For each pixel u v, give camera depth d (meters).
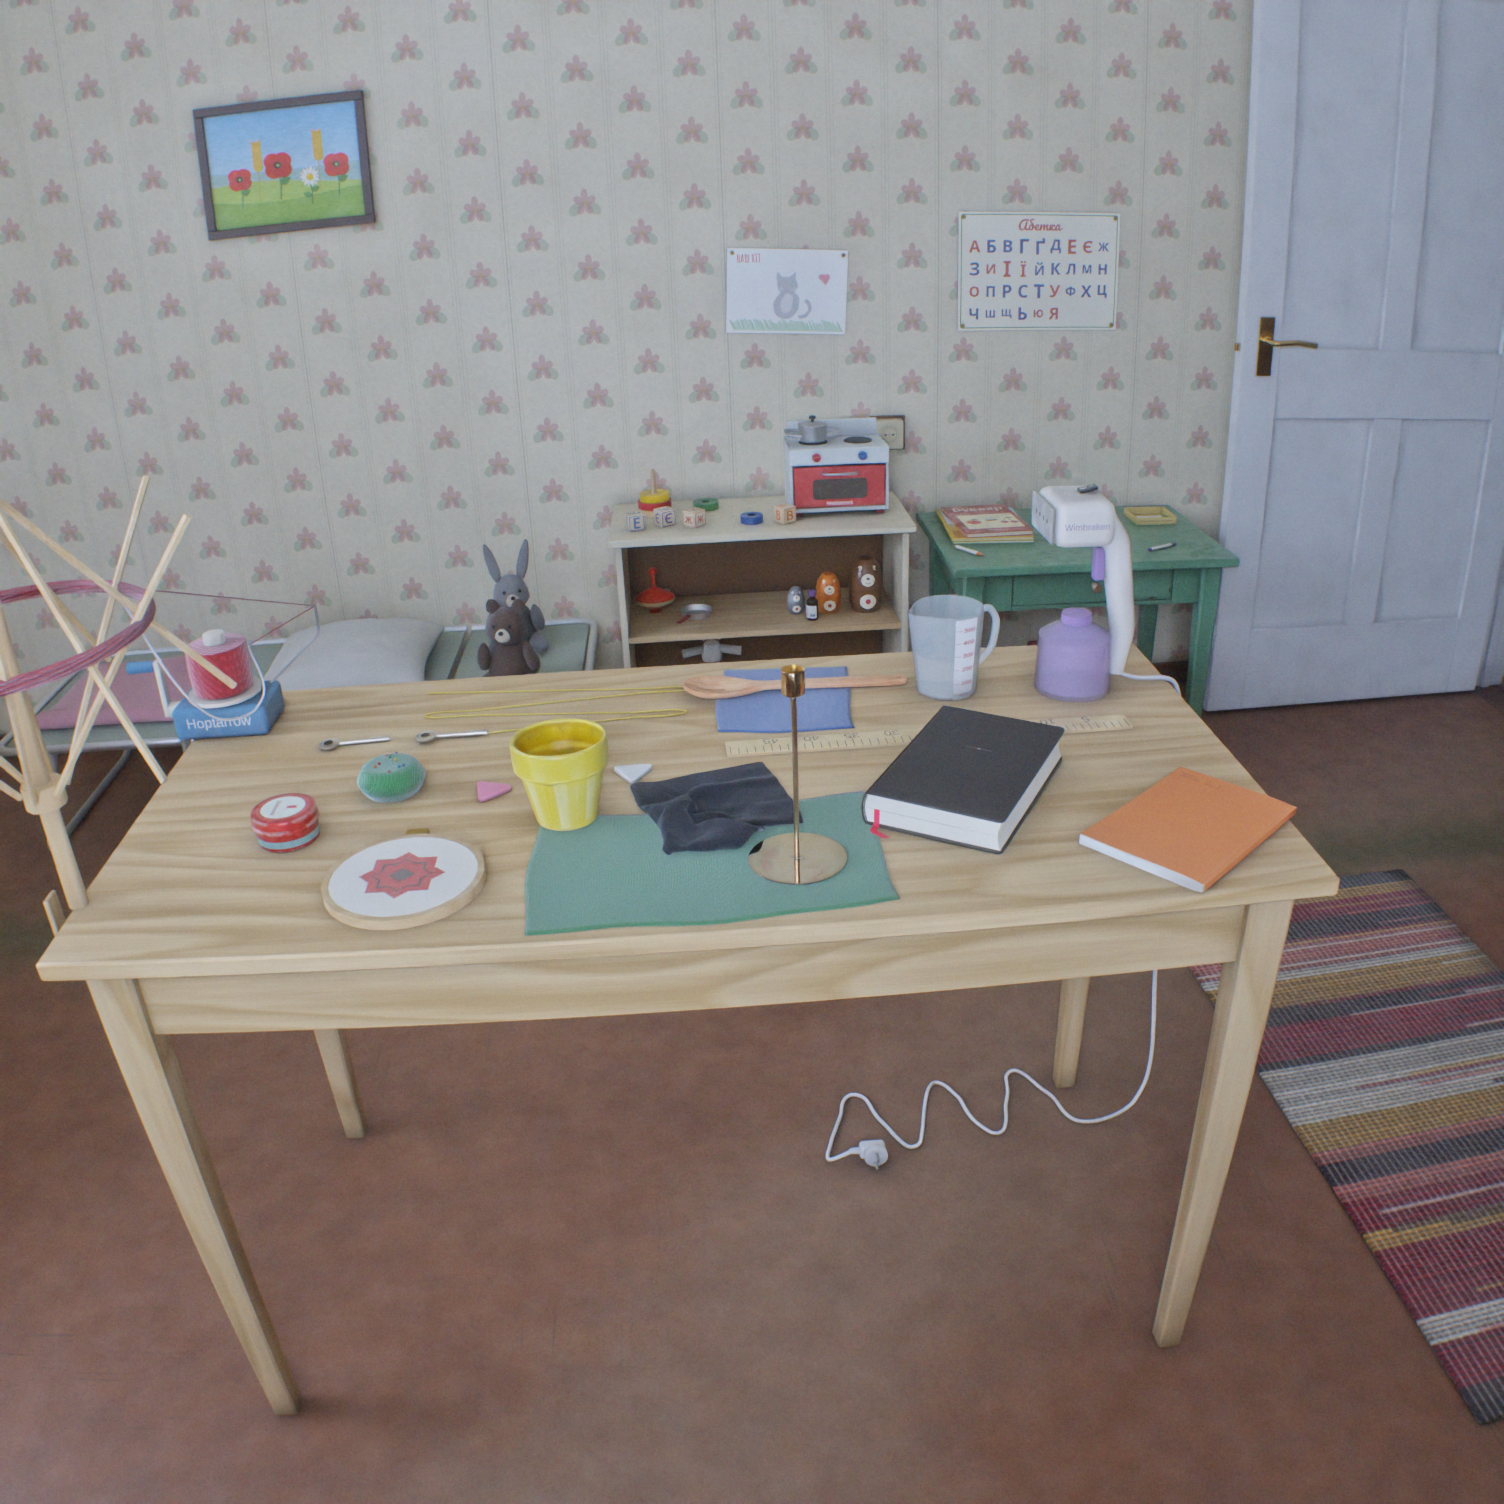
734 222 2.963
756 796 1.409
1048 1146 1.956
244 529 3.176
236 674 1.568
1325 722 3.330
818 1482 1.430
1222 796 1.355
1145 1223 1.794
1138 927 1.273
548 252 2.954
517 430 3.138
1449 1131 1.904
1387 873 2.623
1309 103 2.725
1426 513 3.230
